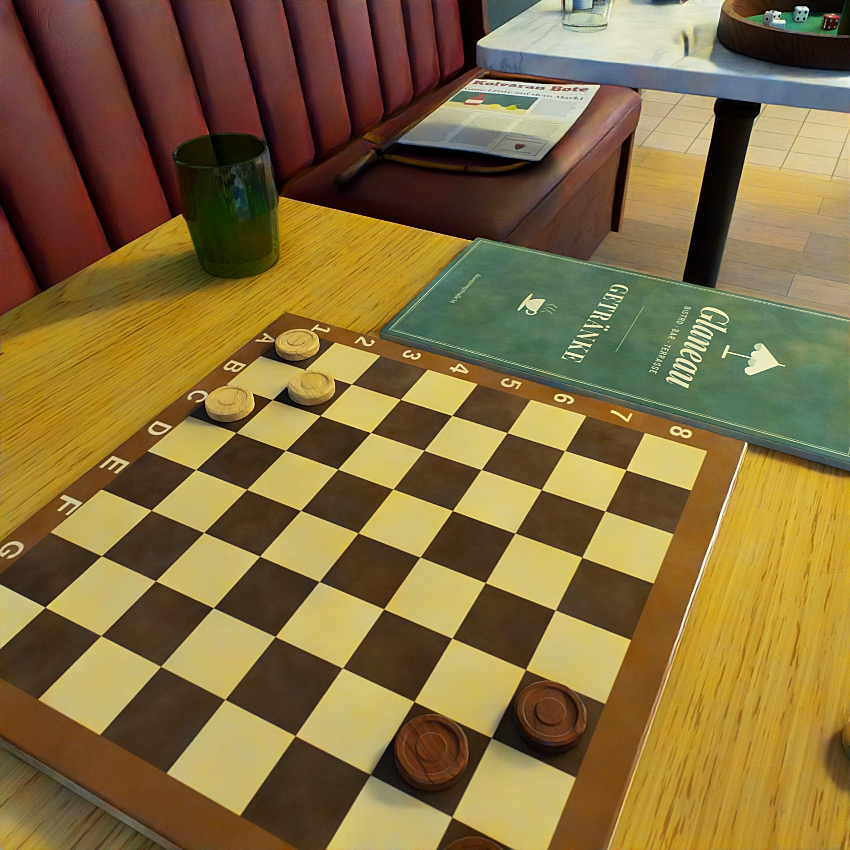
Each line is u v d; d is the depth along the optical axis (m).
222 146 1.338
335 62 1.540
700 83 0.968
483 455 0.428
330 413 0.459
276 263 0.621
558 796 0.288
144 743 0.307
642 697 0.318
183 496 0.409
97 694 0.324
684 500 0.400
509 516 0.394
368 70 1.630
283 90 1.425
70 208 1.101
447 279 0.584
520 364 0.502
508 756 0.300
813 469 0.433
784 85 0.931
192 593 0.362
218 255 0.632
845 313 1.919
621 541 0.380
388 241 0.645
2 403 0.492
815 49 0.941
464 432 0.443
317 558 0.376
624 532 0.384
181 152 1.252
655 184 2.506
